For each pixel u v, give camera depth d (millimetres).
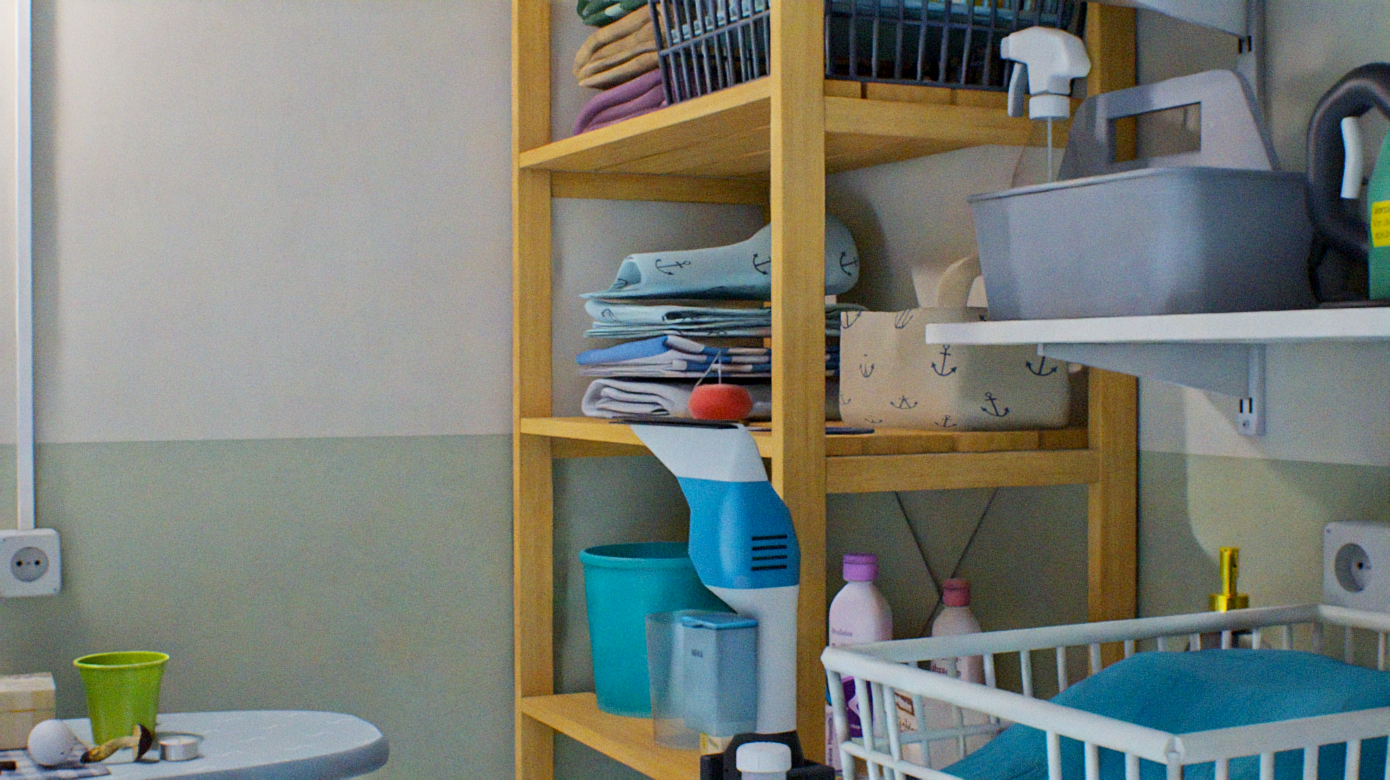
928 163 2109
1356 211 1441
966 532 2045
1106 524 1751
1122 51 1753
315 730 1924
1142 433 1767
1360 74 1322
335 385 2156
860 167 2217
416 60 2194
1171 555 1729
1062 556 1885
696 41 1811
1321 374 1551
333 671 2159
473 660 2232
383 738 1892
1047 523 1908
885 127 1643
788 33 1599
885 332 1822
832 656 1083
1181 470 1716
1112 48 1748
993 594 1998
